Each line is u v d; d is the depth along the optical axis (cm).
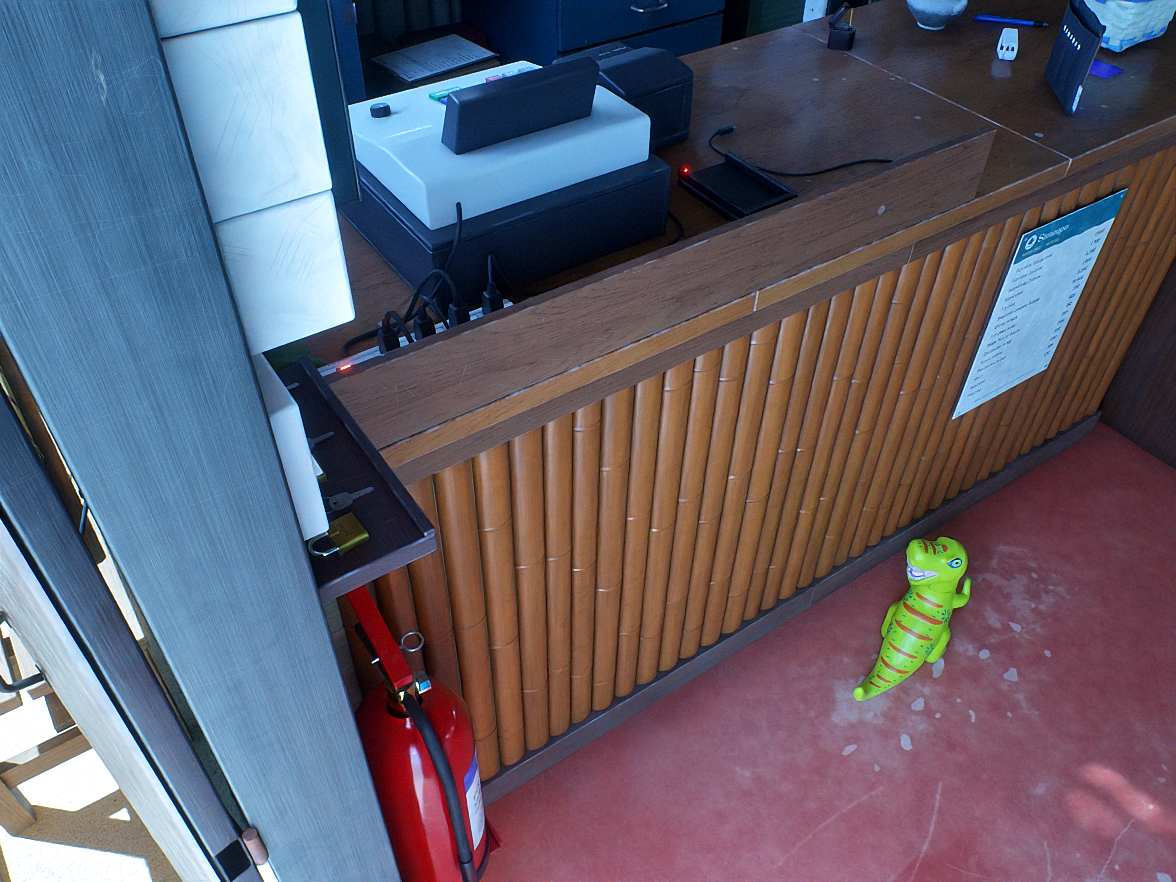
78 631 49.1
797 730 185.8
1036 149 155.7
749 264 122.3
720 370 138.4
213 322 43.7
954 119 163.0
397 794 110.1
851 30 181.7
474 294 122.4
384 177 122.3
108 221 38.4
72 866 165.7
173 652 54.5
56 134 35.5
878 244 136.2
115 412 43.6
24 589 46.3
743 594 185.2
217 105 44.6
